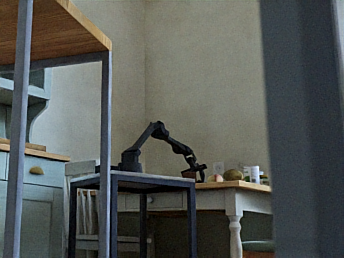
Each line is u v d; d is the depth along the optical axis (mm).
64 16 1337
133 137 4071
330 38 266
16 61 1101
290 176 251
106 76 1526
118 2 4242
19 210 1026
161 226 3860
